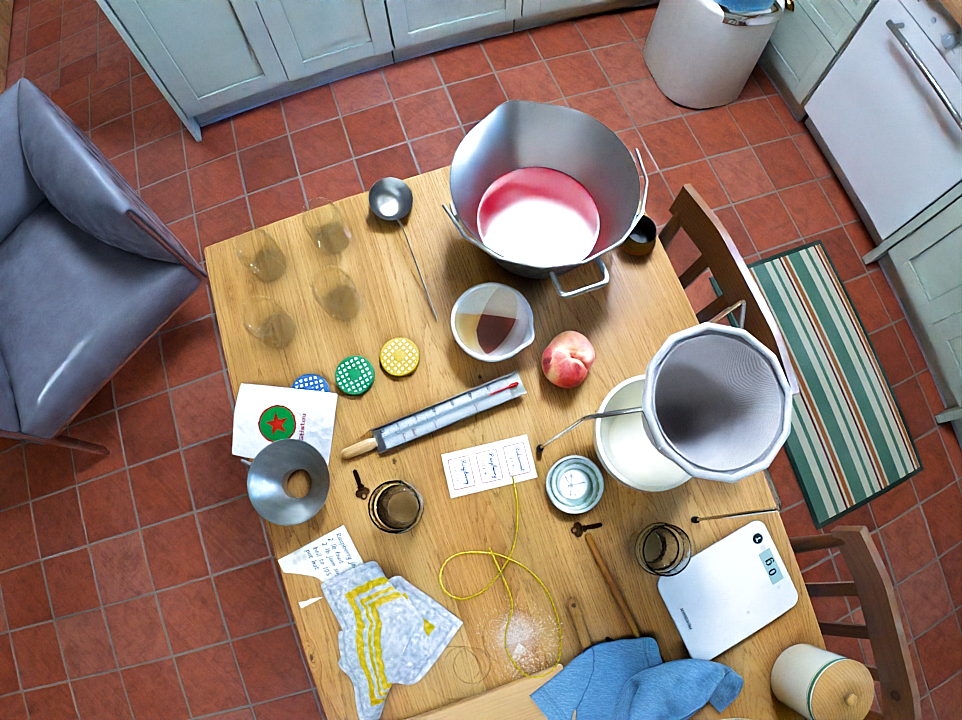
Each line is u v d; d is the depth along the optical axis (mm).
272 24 1671
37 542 1636
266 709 1513
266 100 2058
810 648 821
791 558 909
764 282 1855
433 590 905
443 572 913
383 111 2051
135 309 1399
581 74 2096
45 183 1249
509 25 2114
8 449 1719
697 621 869
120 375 1787
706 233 980
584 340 942
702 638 861
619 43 2144
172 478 1697
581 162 1005
